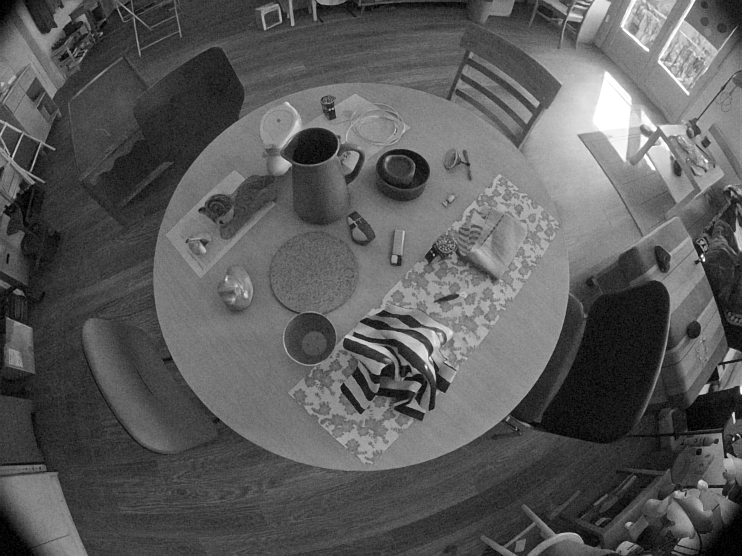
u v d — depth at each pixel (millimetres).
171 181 1684
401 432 589
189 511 1040
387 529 1071
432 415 603
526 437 1222
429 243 740
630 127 2049
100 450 1089
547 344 657
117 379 558
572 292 1480
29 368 1138
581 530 879
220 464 1152
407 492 1141
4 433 732
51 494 795
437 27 2383
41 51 1737
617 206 1702
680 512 328
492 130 886
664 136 1443
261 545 1009
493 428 1244
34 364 1202
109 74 1497
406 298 691
